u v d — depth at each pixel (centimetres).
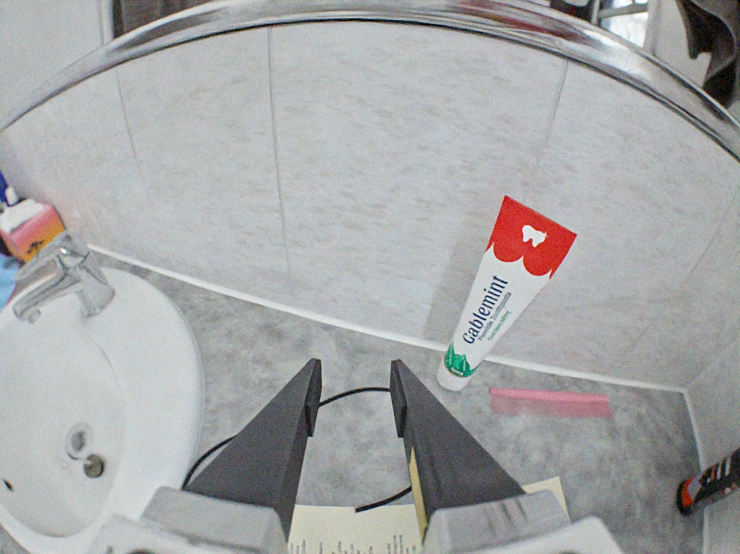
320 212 25.5
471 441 7.0
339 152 21.3
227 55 17.5
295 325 34.3
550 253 17.0
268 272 32.6
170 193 28.6
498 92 15.4
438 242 24.3
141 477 17.8
